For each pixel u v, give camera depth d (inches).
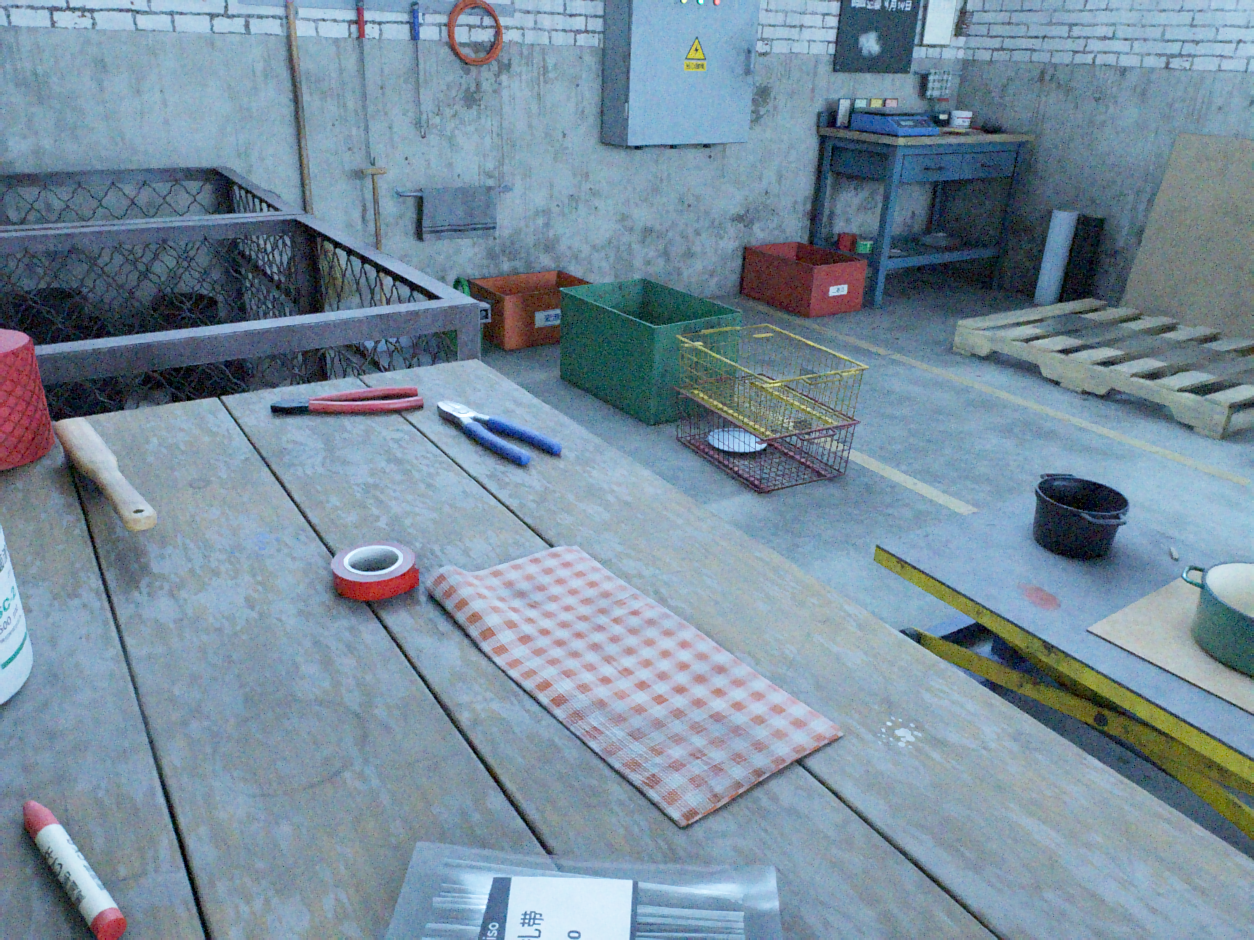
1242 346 161.44
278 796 20.78
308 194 148.12
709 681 24.85
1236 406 149.69
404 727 22.99
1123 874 19.65
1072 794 21.73
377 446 38.41
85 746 21.99
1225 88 172.76
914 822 20.76
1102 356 152.66
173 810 20.41
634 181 181.60
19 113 126.96
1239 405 150.19
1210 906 18.99
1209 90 175.03
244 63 139.07
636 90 165.00
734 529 32.98
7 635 22.97
